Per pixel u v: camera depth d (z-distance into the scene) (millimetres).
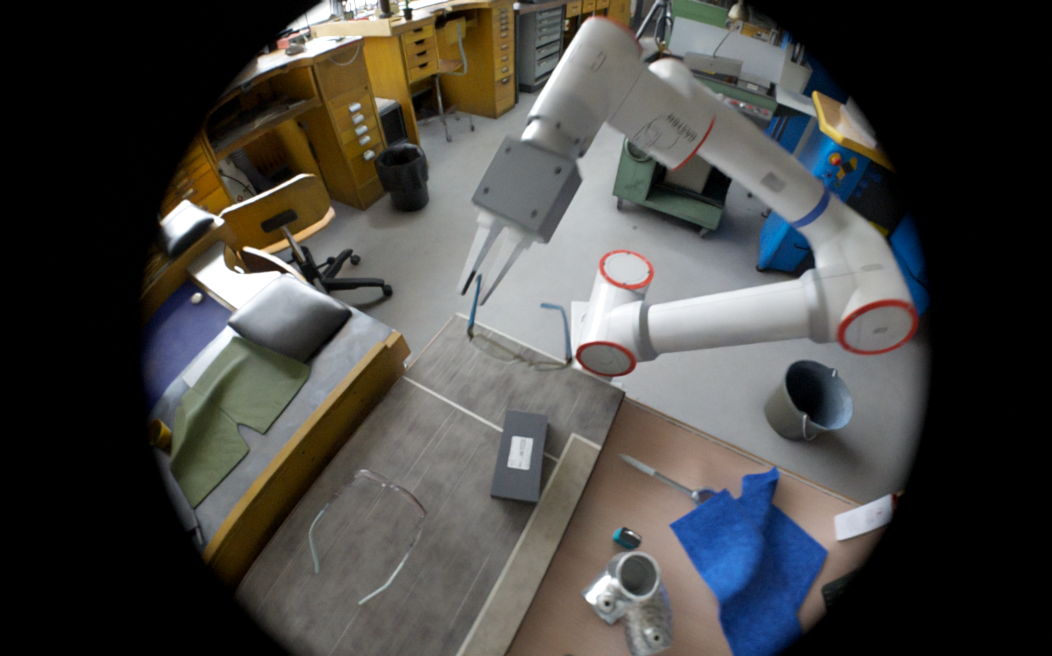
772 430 1445
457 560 479
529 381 651
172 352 650
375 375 641
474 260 405
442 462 560
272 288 680
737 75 1556
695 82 423
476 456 568
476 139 2894
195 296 724
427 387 638
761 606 465
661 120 364
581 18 4414
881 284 391
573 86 342
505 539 498
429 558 478
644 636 417
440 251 2044
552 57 3511
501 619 437
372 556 475
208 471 491
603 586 455
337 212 2261
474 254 405
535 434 564
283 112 1517
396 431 588
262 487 478
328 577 453
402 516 510
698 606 481
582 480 550
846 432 1437
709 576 495
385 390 696
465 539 496
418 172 2050
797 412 1257
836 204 471
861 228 456
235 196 1828
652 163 1984
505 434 563
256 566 448
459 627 429
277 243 1298
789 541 528
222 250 804
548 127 357
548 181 365
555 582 502
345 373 612
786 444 1408
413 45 1984
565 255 2052
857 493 1272
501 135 2947
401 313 1765
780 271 2046
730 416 1483
